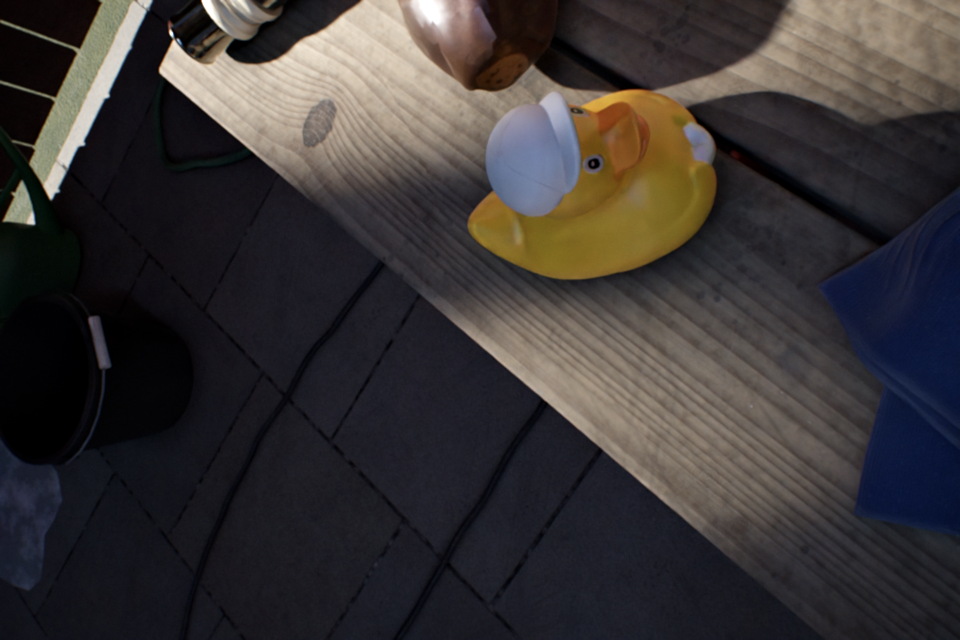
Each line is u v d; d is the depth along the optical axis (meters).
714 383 0.312
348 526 1.475
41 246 1.802
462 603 1.355
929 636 0.273
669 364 0.321
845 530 0.287
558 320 0.345
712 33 0.323
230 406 1.631
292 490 1.541
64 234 1.863
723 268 0.314
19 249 1.761
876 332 0.273
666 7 0.332
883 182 0.290
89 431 1.483
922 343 0.263
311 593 1.503
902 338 0.266
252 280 1.629
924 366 0.264
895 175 0.288
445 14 0.314
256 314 1.617
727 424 0.309
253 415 1.601
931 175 0.283
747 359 0.307
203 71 0.457
